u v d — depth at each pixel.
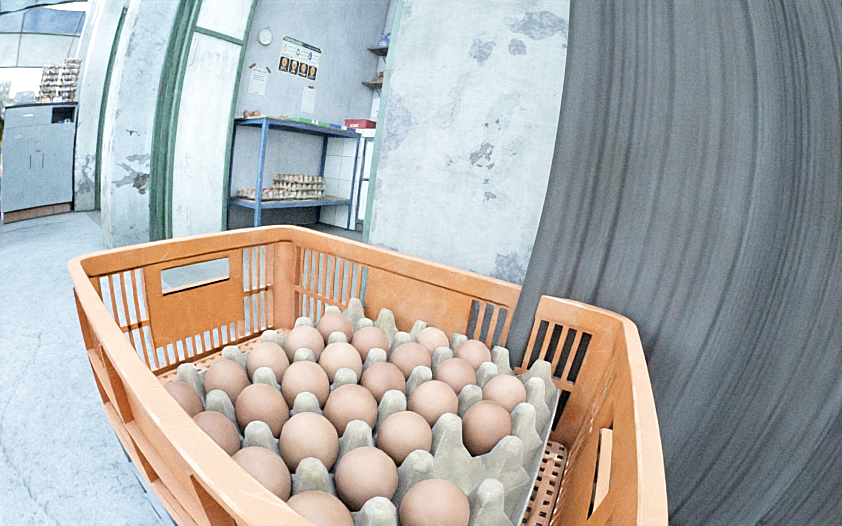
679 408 0.282
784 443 0.210
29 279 0.918
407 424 0.227
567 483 0.267
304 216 2.855
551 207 0.322
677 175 0.269
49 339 0.645
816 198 0.194
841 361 0.161
